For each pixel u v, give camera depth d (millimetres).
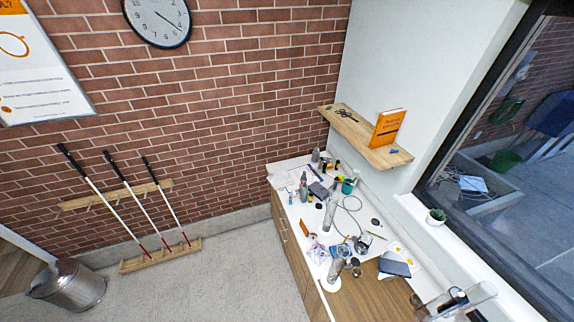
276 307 1764
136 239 1817
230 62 1252
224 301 1800
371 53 1202
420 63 939
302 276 1513
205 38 1135
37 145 1195
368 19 1168
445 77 852
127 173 1491
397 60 1048
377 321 969
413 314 989
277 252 2124
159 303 1791
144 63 1116
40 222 1510
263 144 1729
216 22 1106
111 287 1887
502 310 813
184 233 2082
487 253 927
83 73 1059
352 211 1436
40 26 901
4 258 2091
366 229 1331
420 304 1019
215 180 1806
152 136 1381
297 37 1287
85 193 1482
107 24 975
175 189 1725
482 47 718
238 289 1869
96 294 1773
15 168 1233
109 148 1338
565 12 591
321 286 1082
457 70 805
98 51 1025
